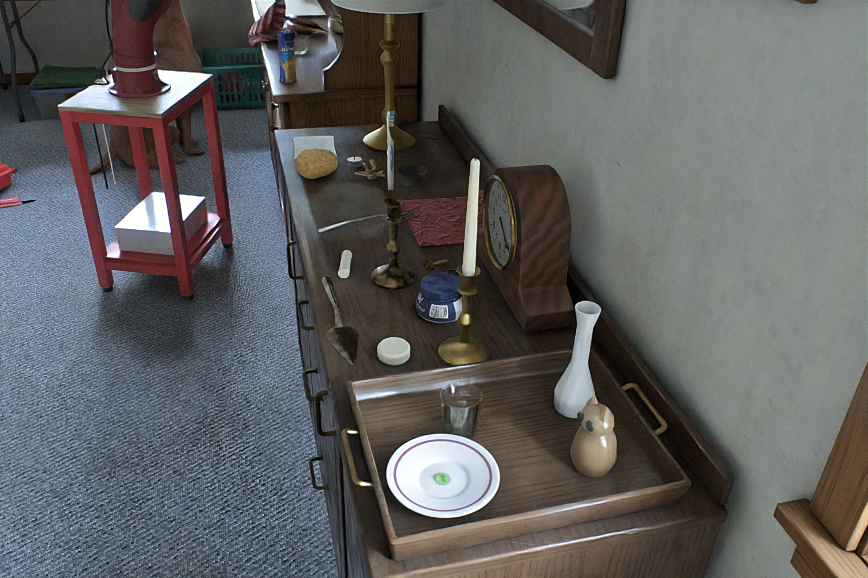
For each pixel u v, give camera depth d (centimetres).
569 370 112.5
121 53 263.3
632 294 126.3
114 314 285.3
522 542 96.0
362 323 135.2
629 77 119.7
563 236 131.4
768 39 88.0
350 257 151.4
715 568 110.7
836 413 83.7
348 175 188.6
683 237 109.6
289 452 228.0
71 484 214.7
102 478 216.9
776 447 94.3
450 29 213.2
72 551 195.8
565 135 145.6
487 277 149.8
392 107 201.8
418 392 118.7
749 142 93.2
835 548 83.0
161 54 381.2
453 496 100.0
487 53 184.7
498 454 108.0
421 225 166.2
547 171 134.2
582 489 102.9
